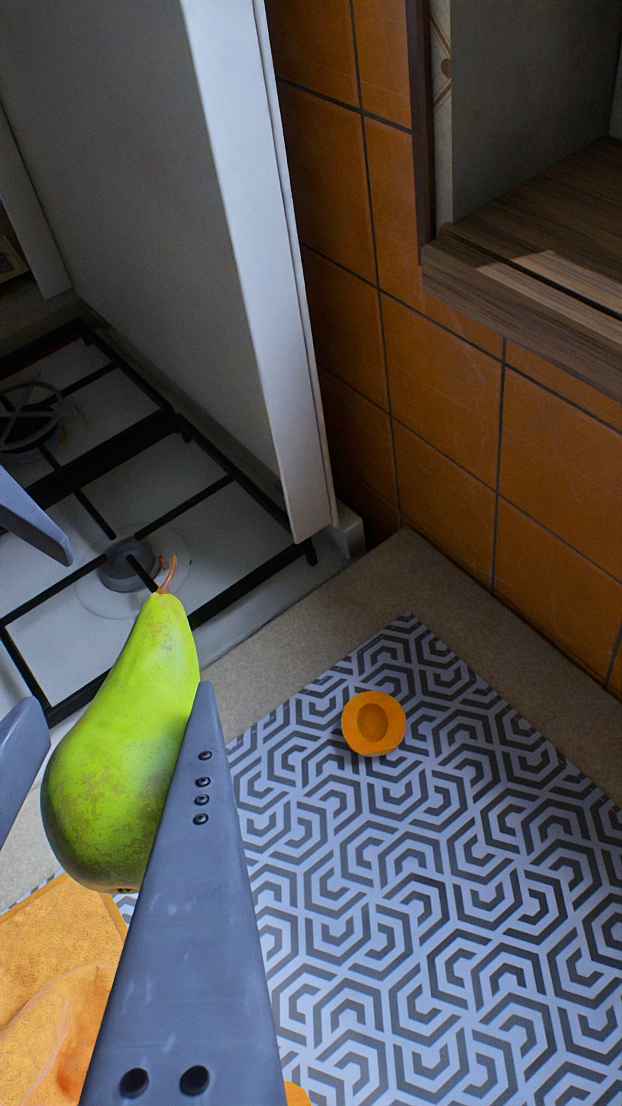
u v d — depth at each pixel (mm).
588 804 492
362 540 673
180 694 251
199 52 358
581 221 398
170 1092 124
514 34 368
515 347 421
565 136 429
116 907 495
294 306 478
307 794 524
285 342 490
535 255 386
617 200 405
